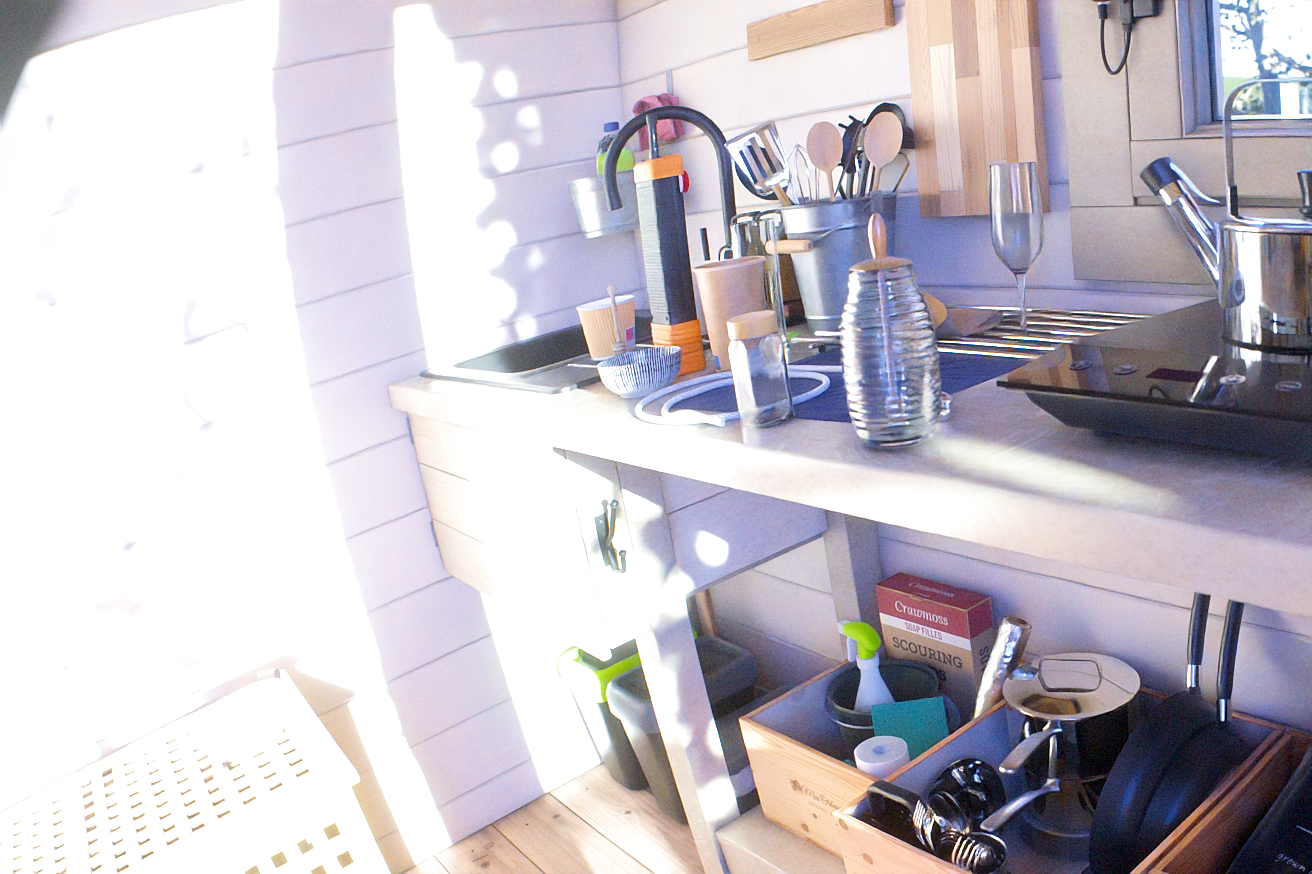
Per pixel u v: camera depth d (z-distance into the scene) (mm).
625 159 1648
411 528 1609
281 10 1151
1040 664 1418
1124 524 684
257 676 1316
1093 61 1193
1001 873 1188
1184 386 758
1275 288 803
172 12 976
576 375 1313
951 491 765
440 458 1506
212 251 1178
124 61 929
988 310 1269
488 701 1794
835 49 1439
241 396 1281
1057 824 1425
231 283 1223
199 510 1242
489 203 1614
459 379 1411
